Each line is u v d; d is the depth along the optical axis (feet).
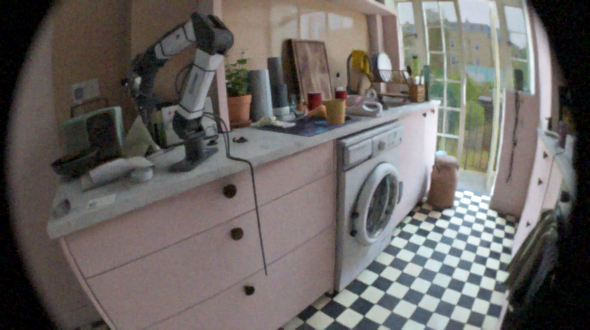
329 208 3.728
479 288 3.651
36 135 2.347
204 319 2.511
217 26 2.076
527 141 4.946
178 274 2.221
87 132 2.648
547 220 1.571
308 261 3.645
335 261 4.232
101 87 3.055
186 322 2.340
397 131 4.535
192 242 2.292
